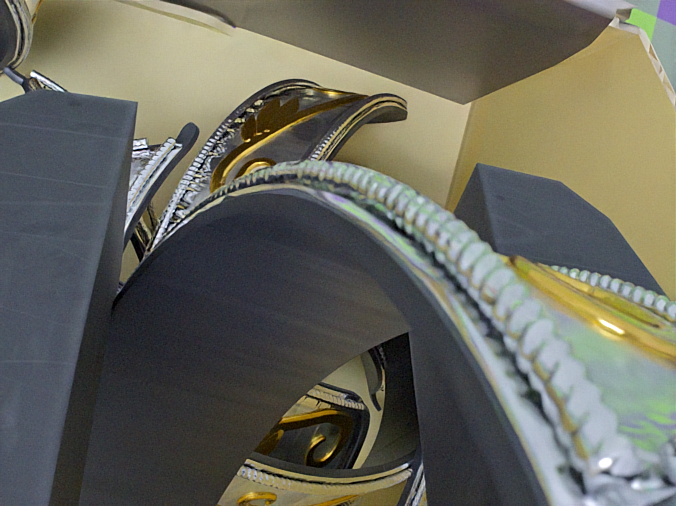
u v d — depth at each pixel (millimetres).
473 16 172
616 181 165
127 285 85
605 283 61
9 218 65
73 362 57
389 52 219
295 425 154
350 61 240
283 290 81
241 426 108
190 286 83
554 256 79
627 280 80
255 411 106
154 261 78
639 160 158
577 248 81
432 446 86
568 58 192
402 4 177
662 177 150
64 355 57
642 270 81
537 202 84
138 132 235
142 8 231
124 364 97
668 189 147
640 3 264
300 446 159
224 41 237
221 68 237
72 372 56
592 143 177
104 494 111
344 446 172
